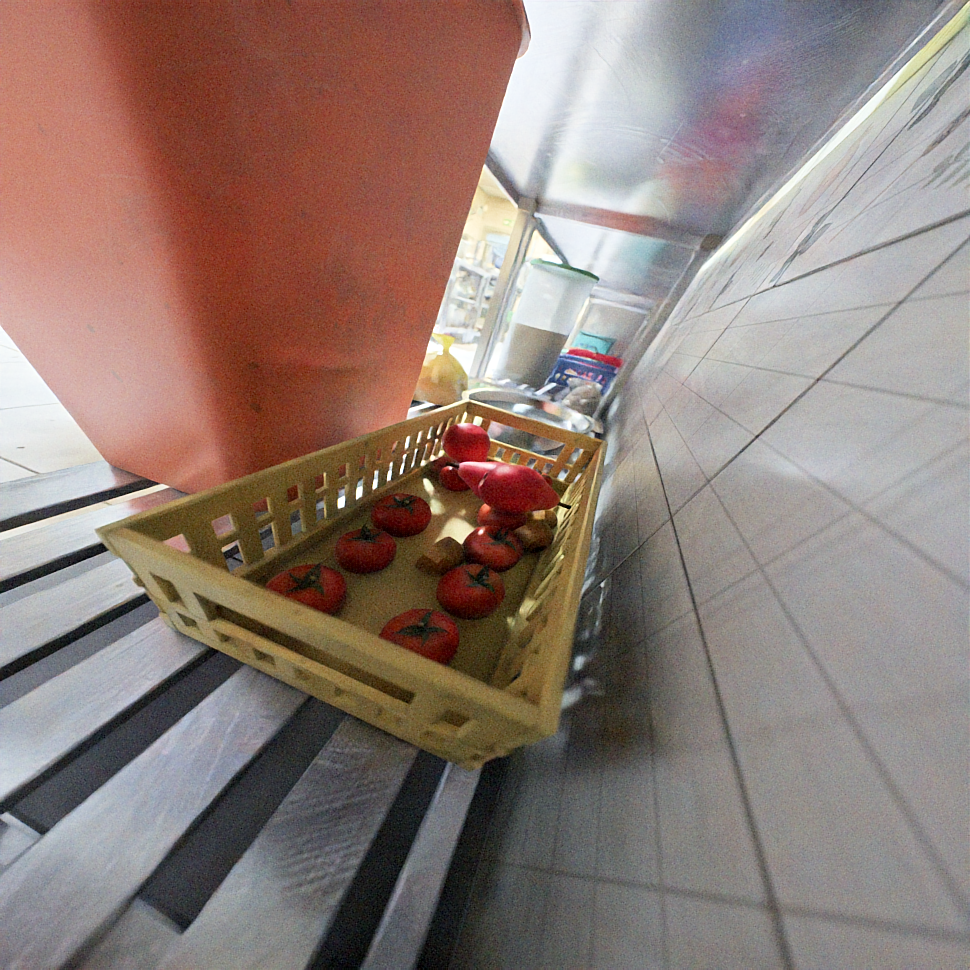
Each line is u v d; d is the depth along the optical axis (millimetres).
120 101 153
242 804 265
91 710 205
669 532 286
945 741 81
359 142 235
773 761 113
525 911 185
